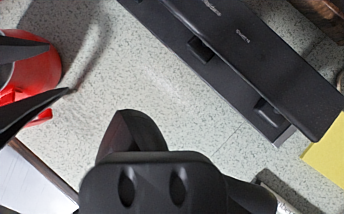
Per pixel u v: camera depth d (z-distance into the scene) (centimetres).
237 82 39.1
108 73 40.9
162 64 40.5
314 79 32.2
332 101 32.1
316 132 31.1
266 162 40.5
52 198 95.2
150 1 39.1
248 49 31.5
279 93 31.2
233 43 31.3
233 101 39.2
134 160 10.2
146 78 40.7
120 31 40.6
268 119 35.4
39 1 40.9
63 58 41.1
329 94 32.2
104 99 41.1
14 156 95.1
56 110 41.5
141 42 40.5
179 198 10.2
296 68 32.1
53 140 41.8
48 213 95.5
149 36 40.4
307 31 39.4
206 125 40.7
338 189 40.3
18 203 95.8
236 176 40.8
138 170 10.0
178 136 40.9
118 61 40.8
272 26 39.6
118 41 40.6
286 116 31.2
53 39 41.0
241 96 39.1
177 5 31.0
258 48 31.7
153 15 39.1
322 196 40.4
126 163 10.0
